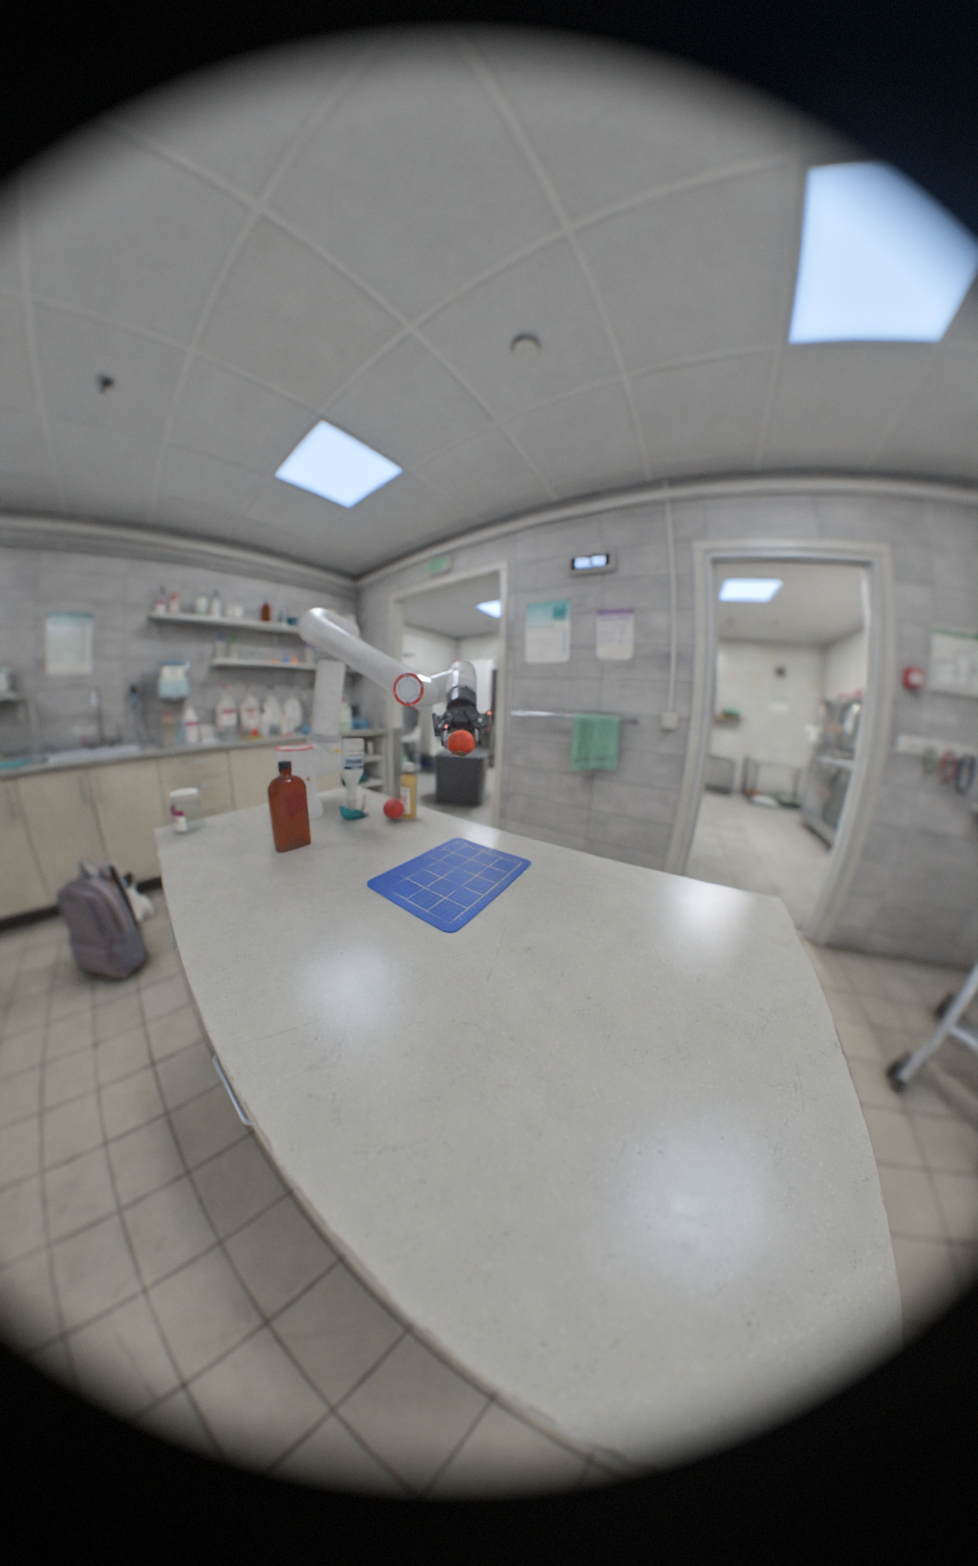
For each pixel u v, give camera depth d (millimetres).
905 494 477
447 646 5969
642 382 699
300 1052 231
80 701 1341
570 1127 170
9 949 658
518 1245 86
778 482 873
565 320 518
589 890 550
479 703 4863
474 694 735
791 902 1406
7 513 672
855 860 914
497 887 565
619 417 909
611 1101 186
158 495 1191
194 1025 762
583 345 602
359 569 2814
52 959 746
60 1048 448
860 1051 449
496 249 308
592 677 1733
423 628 5375
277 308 426
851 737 1952
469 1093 208
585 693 1773
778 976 275
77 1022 565
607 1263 65
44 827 942
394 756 2937
